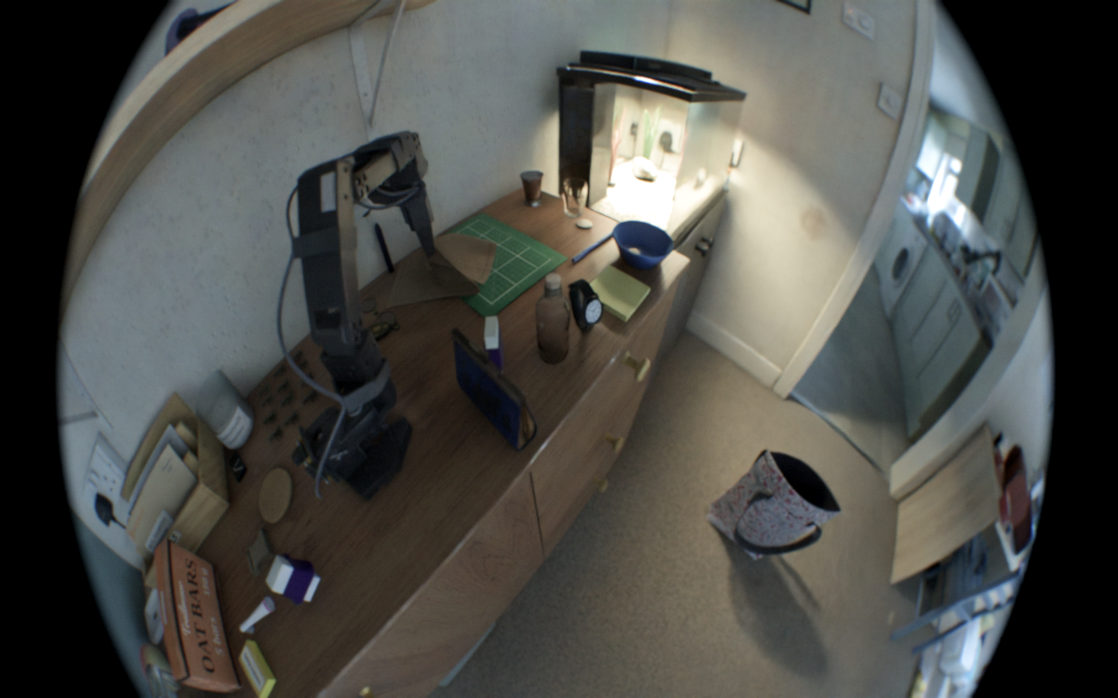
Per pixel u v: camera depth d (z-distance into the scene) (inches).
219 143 6.62
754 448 45.83
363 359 9.69
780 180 33.04
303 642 7.16
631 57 16.13
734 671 27.21
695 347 58.26
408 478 11.64
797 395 51.50
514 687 28.24
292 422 12.54
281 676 5.92
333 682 6.62
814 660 24.73
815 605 29.75
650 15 26.00
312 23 5.58
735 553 36.68
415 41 12.71
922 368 41.41
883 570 28.84
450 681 28.01
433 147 18.46
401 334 16.11
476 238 20.14
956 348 26.92
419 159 12.70
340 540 9.88
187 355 9.08
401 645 10.90
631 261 18.73
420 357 15.18
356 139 13.78
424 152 18.12
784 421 48.47
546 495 18.15
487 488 11.57
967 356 22.02
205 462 8.78
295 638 7.15
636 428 48.58
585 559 37.70
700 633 31.07
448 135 18.83
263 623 6.99
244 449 11.52
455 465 12.06
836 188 26.96
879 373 54.94
